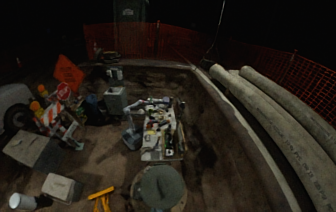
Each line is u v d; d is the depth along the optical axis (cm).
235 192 82.2
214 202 97.3
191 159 179.5
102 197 120.4
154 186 55.9
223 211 81.6
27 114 178.1
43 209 68.4
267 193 49.1
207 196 111.8
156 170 65.6
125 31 288.2
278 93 100.0
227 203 83.8
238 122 115.9
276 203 38.3
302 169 38.1
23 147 91.1
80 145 187.4
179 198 50.9
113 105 232.8
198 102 218.1
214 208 92.4
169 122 180.2
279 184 48.6
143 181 58.3
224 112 135.6
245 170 83.3
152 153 134.5
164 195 51.7
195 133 197.7
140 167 177.0
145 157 128.4
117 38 304.5
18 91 146.4
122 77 231.7
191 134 206.8
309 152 38.3
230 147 115.5
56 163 127.3
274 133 75.4
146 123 179.1
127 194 133.3
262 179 59.2
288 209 29.5
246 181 76.3
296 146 50.0
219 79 190.6
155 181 58.8
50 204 80.3
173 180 60.2
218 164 128.3
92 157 174.4
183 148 121.2
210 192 111.7
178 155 133.5
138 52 339.9
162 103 231.9
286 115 81.8
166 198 50.2
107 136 223.0
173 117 198.4
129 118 168.3
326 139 33.9
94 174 148.5
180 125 147.3
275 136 73.8
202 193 122.2
